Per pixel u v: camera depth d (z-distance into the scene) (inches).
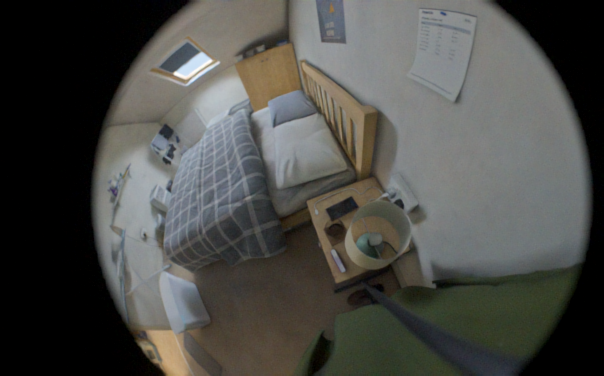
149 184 43.66
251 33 37.11
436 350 2.52
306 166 31.91
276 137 38.22
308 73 41.57
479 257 10.92
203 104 68.59
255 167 32.40
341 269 22.70
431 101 10.97
